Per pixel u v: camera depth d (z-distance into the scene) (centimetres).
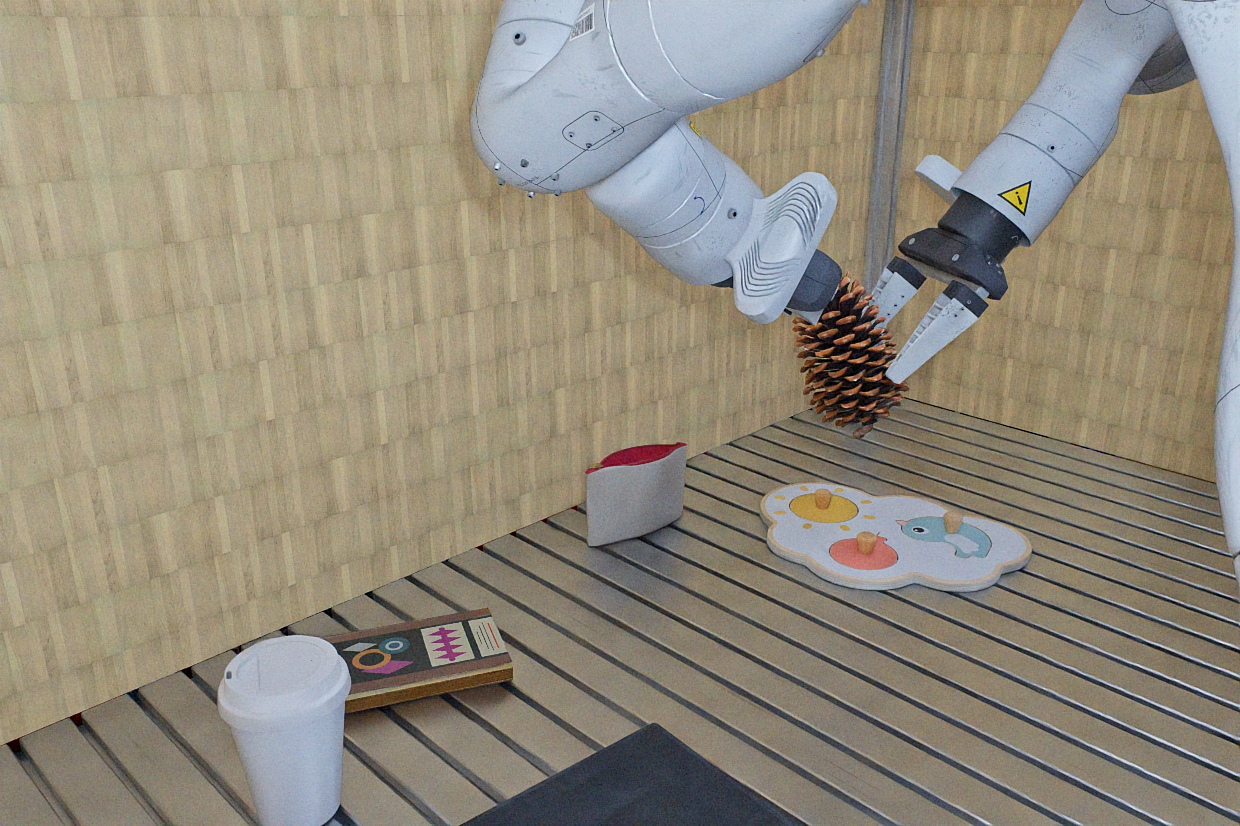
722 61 41.1
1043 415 150.5
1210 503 131.0
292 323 98.1
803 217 61.4
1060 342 146.1
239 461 97.9
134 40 83.0
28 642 89.0
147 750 88.8
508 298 115.0
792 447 147.7
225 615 101.0
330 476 105.1
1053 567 116.4
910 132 154.0
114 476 90.3
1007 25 140.5
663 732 90.1
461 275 109.9
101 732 91.0
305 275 97.8
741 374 147.3
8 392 83.1
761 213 63.1
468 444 116.3
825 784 85.0
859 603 109.4
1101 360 142.8
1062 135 79.0
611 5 43.8
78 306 85.0
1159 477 138.0
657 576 115.7
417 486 112.9
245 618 102.5
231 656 101.2
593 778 84.9
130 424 90.2
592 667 99.1
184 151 87.6
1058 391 148.1
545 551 121.2
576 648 102.0
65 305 84.3
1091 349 143.3
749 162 137.1
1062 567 116.4
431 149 103.7
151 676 97.4
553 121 48.5
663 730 90.4
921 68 150.4
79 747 89.2
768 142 138.8
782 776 85.3
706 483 136.6
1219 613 107.8
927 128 152.0
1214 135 126.8
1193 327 133.7
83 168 82.7
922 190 155.0
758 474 140.4
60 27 79.4
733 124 133.2
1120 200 136.0
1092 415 145.5
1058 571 115.6
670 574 115.0
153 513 93.5
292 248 96.2
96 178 83.5
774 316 62.4
